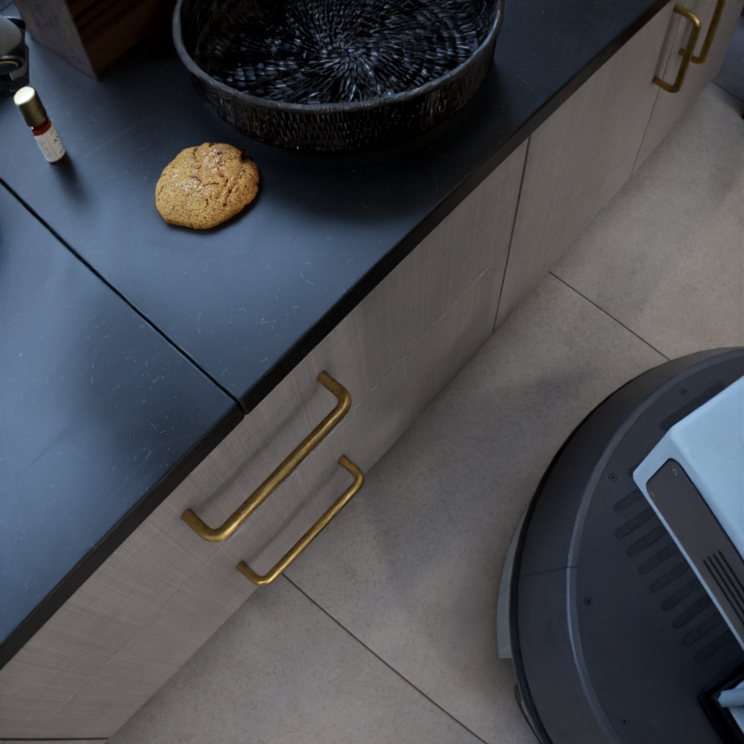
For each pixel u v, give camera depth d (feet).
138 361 1.833
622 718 2.156
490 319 3.324
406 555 3.406
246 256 1.940
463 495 3.509
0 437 1.765
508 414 3.661
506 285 3.188
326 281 1.898
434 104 1.912
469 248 2.528
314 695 3.156
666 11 2.643
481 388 3.723
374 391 2.675
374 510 3.500
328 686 3.171
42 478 1.717
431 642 3.234
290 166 2.055
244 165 2.003
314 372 2.150
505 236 2.759
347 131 1.904
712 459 1.205
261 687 3.178
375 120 1.877
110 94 2.225
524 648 2.498
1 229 2.031
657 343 3.775
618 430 2.570
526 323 3.856
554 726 2.348
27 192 2.081
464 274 2.656
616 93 2.770
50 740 2.309
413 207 1.978
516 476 3.532
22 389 1.817
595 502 2.465
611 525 2.428
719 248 3.996
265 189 2.026
